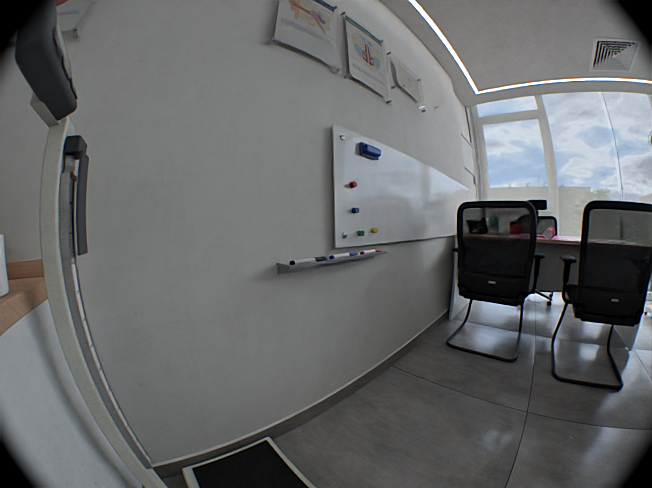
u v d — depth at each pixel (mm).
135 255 422
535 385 741
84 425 197
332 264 841
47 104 108
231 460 508
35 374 118
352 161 856
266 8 545
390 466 543
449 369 1086
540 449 387
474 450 522
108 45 260
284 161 683
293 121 690
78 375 196
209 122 513
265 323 673
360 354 1004
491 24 969
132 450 237
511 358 1005
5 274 109
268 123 632
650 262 344
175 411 466
